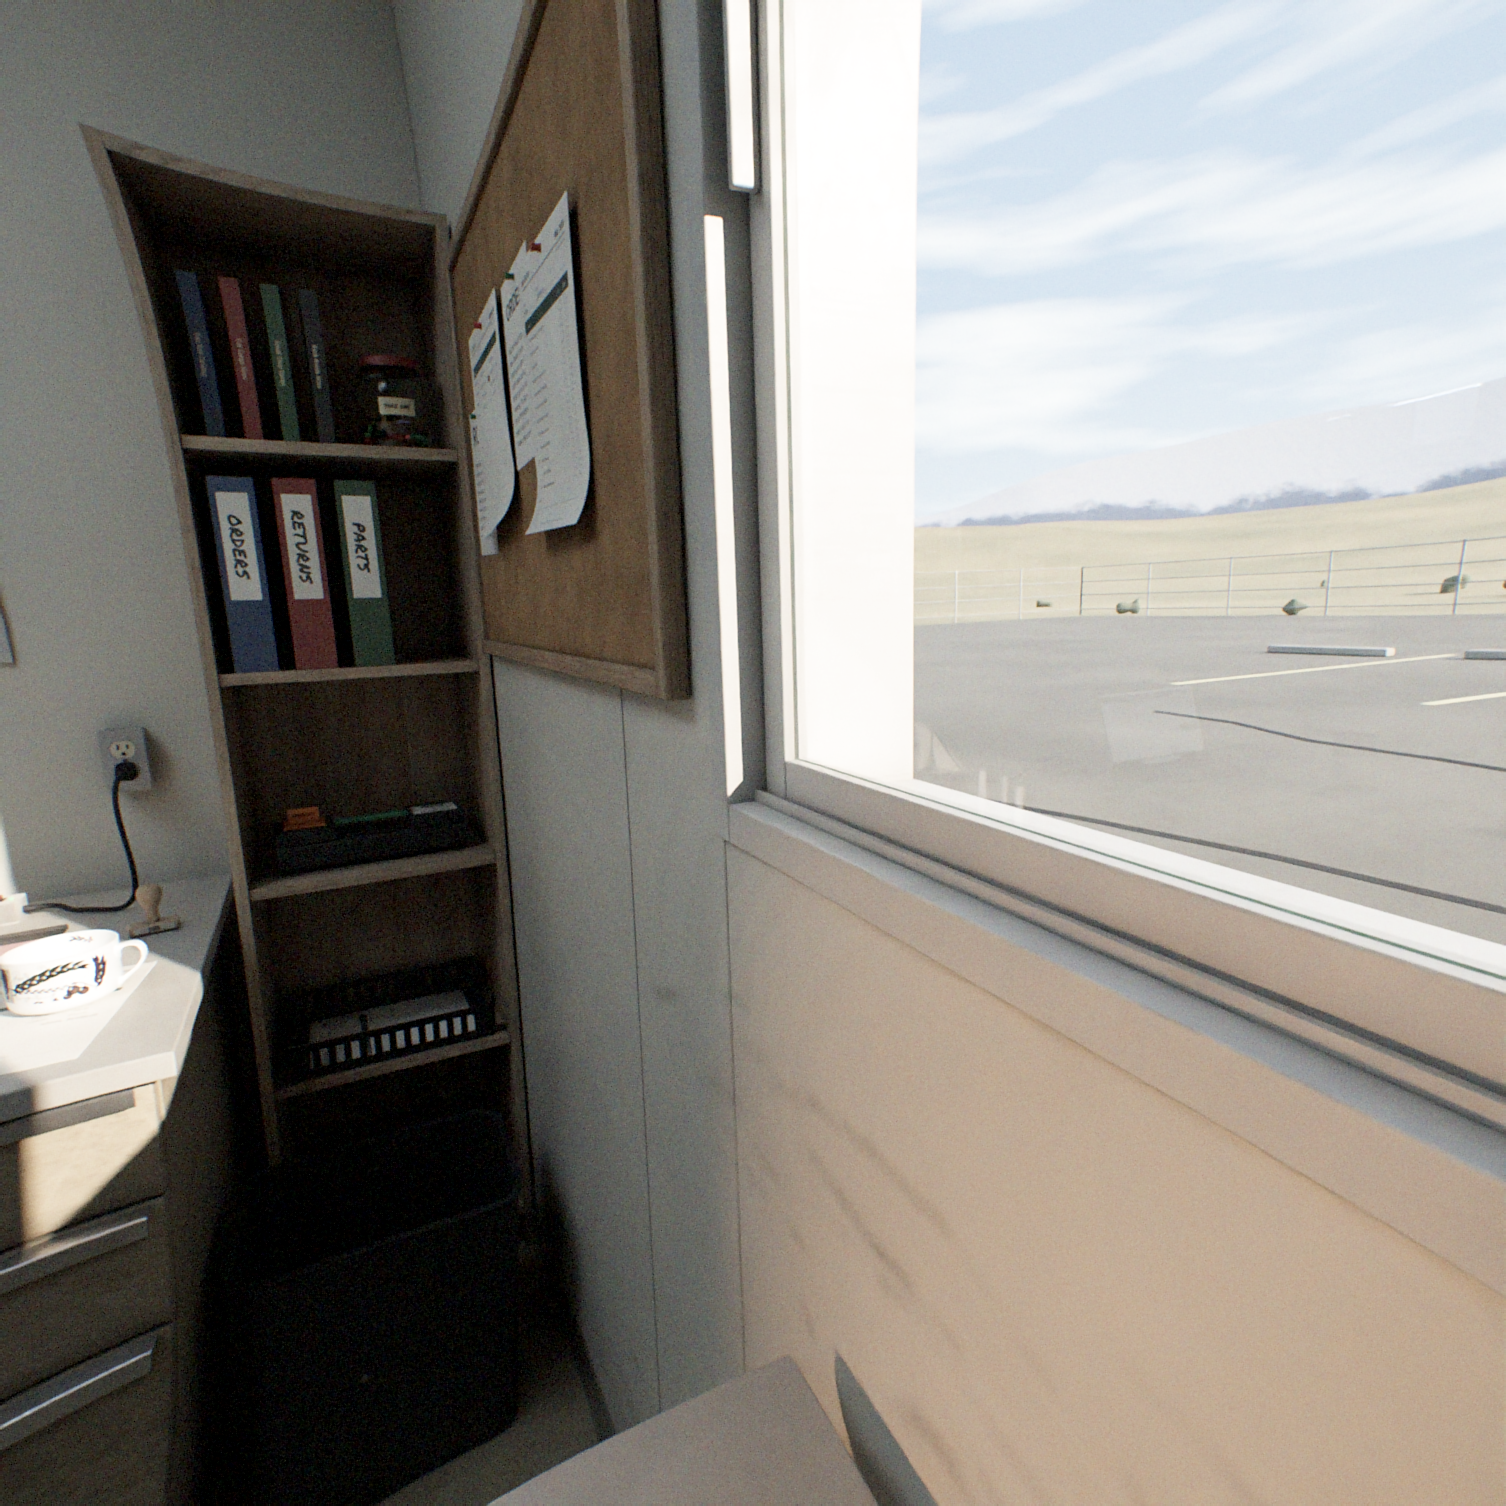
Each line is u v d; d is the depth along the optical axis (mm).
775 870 611
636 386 707
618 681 813
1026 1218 410
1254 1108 289
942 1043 454
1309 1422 302
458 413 1481
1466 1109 258
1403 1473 282
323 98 1606
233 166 1565
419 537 1742
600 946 1084
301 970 1765
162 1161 1063
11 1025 1107
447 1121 1512
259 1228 1388
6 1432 1034
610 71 683
